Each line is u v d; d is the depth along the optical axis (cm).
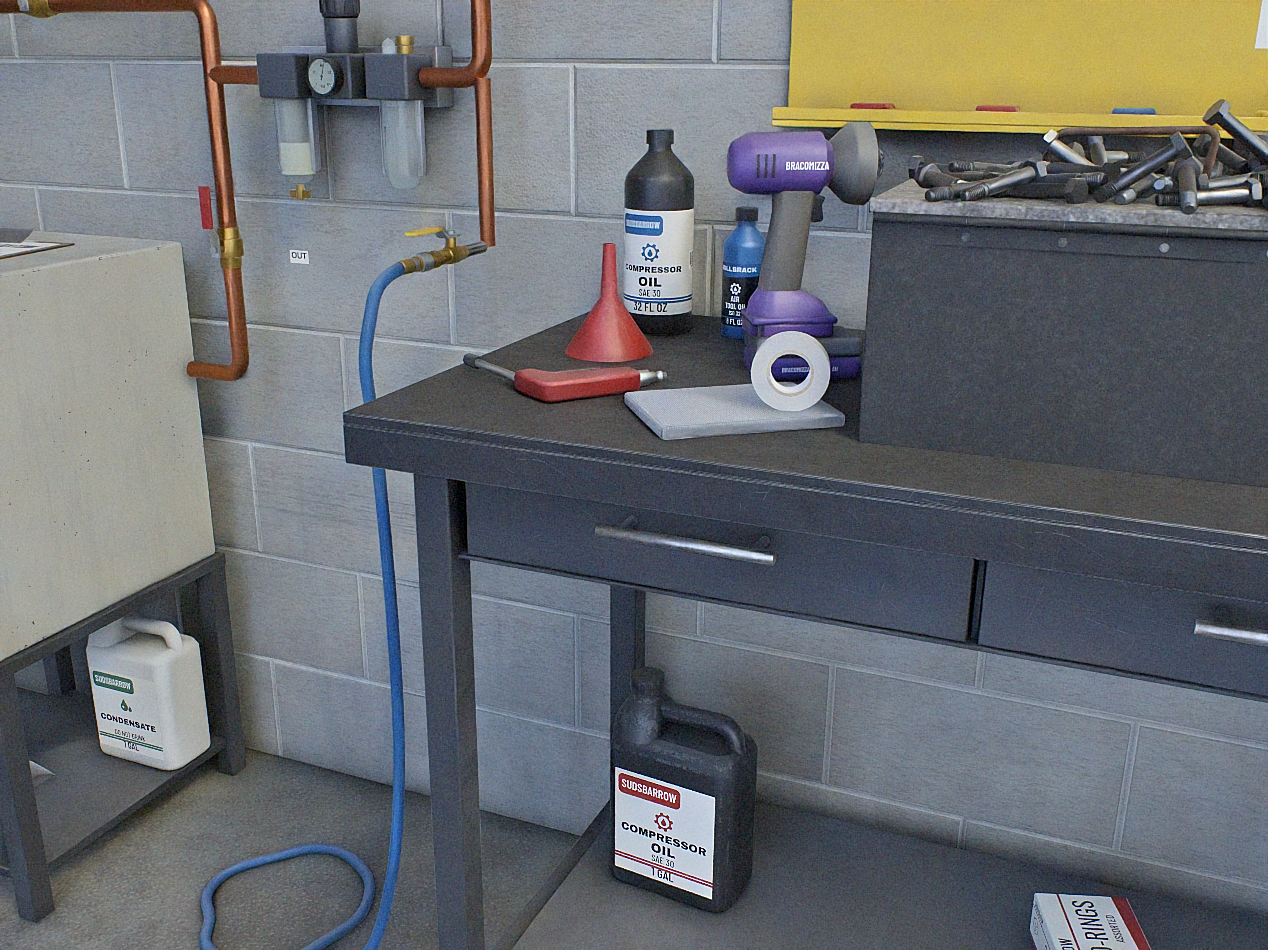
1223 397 97.8
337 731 218.7
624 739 154.6
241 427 206.5
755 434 111.9
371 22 174.7
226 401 206.1
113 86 196.4
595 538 116.5
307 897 188.8
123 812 197.3
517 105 169.7
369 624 208.2
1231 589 90.4
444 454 114.7
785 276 128.4
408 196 180.7
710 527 111.4
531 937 151.0
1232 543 89.5
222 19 184.4
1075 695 163.1
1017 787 170.2
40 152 206.2
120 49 193.4
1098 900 149.0
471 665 130.2
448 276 182.3
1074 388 101.7
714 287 166.2
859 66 149.2
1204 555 90.5
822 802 183.4
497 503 119.8
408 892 190.1
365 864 196.7
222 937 180.1
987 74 143.8
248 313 198.8
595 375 123.0
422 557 124.4
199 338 204.4
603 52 162.6
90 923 182.8
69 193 206.3
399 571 202.2
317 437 200.7
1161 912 156.2
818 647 176.1
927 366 105.6
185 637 208.2
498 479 113.1
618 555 116.1
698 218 164.2
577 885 160.6
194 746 210.8
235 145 190.2
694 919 154.3
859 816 181.6
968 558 102.7
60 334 173.4
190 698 208.2
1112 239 97.1
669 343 148.0
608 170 167.2
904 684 172.5
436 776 132.4
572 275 174.0
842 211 156.4
